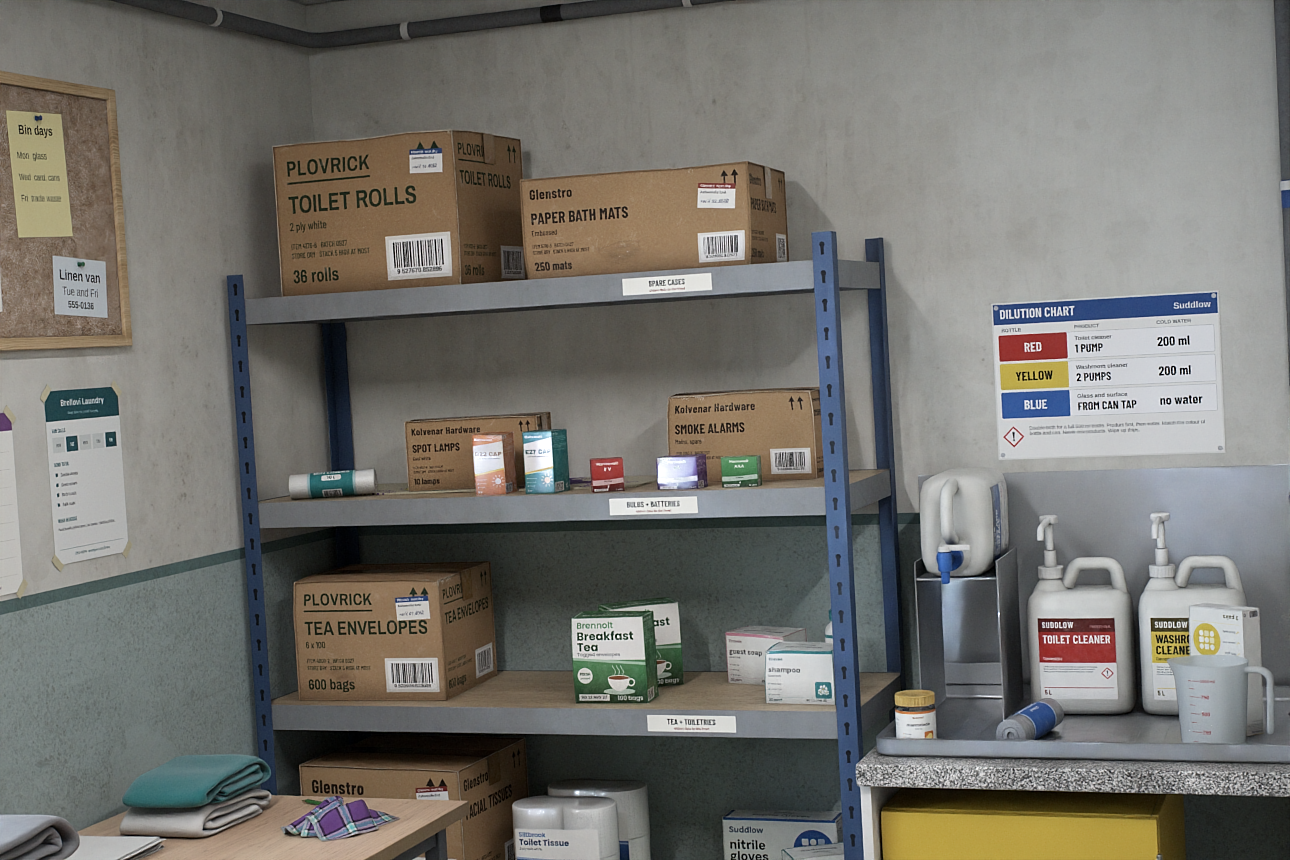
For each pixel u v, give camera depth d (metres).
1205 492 3.647
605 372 4.037
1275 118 3.567
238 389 3.853
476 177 3.799
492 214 3.856
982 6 3.732
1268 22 3.561
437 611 3.819
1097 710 3.544
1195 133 3.616
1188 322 3.639
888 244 3.822
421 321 4.171
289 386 4.095
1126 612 3.534
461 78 4.104
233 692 3.850
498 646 4.158
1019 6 3.709
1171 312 3.648
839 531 3.461
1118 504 3.702
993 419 3.774
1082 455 3.720
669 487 3.629
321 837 3.188
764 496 3.505
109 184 3.512
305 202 3.843
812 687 3.572
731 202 3.549
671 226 3.585
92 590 3.437
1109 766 3.168
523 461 3.868
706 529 3.985
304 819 3.219
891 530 3.836
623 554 4.049
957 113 3.761
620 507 3.599
